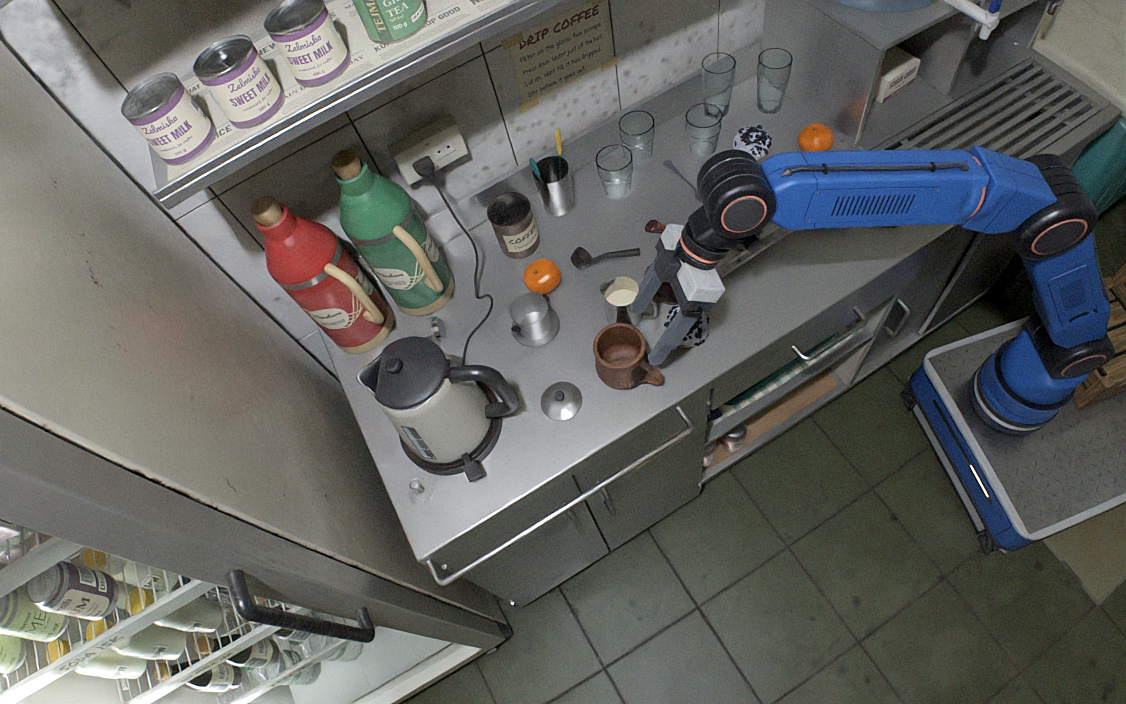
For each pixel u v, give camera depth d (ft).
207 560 1.893
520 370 3.710
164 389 2.096
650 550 5.807
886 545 5.476
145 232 2.641
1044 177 2.675
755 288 3.720
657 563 5.741
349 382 3.865
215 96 2.264
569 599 5.712
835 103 4.035
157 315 2.344
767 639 5.281
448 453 3.303
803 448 6.029
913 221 2.665
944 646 4.994
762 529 5.734
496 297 3.996
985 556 5.271
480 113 3.717
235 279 3.684
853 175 2.486
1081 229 2.674
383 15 2.389
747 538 5.718
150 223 2.750
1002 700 4.702
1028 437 4.846
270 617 2.061
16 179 1.794
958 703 4.764
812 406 5.794
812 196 2.520
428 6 2.596
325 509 2.958
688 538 5.803
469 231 4.302
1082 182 4.798
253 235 3.530
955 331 6.336
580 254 4.003
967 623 5.044
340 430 3.976
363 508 3.528
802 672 5.107
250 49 2.212
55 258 1.819
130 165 2.858
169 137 2.248
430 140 3.541
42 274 1.707
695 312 2.859
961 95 4.206
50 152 2.108
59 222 1.947
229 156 2.309
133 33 2.451
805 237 3.836
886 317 4.750
